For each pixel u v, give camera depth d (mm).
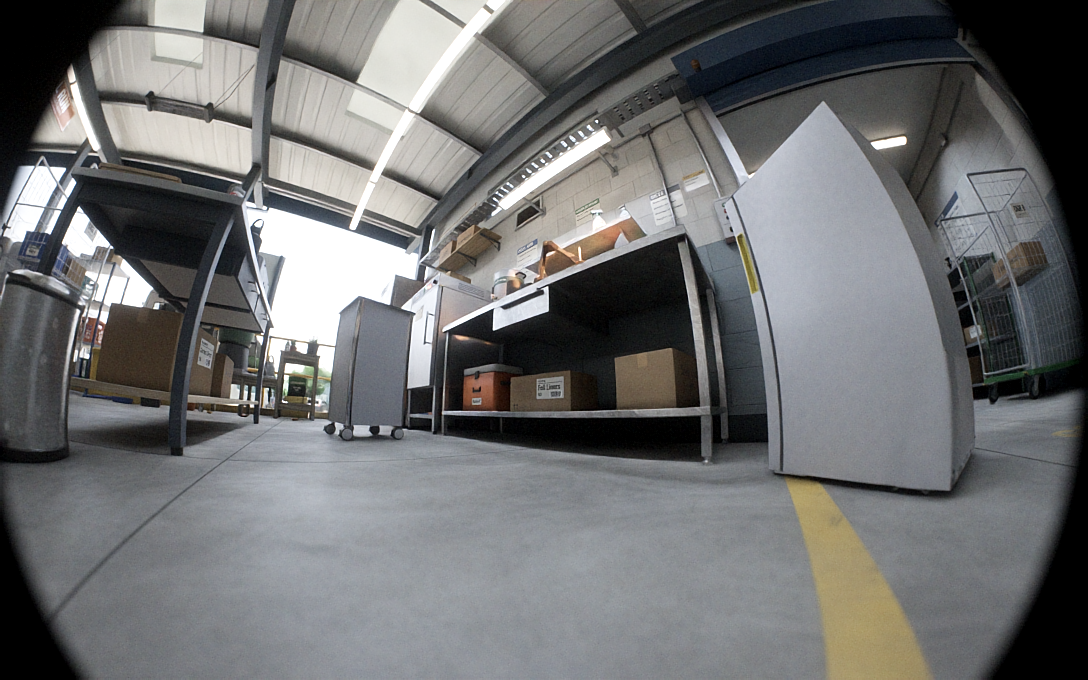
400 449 1196
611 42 1828
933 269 209
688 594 198
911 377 226
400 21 1482
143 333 422
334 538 288
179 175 1923
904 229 204
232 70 1097
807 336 469
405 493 543
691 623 157
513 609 201
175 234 507
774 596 156
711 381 1360
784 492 414
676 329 1539
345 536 301
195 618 72
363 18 1274
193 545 149
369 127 2770
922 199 1112
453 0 1362
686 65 1188
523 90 2534
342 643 123
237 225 617
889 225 232
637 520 411
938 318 175
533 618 189
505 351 2614
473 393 2014
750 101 1070
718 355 1288
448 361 2155
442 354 2259
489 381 1897
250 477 436
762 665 91
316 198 3303
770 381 587
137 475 205
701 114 1411
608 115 1786
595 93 2323
